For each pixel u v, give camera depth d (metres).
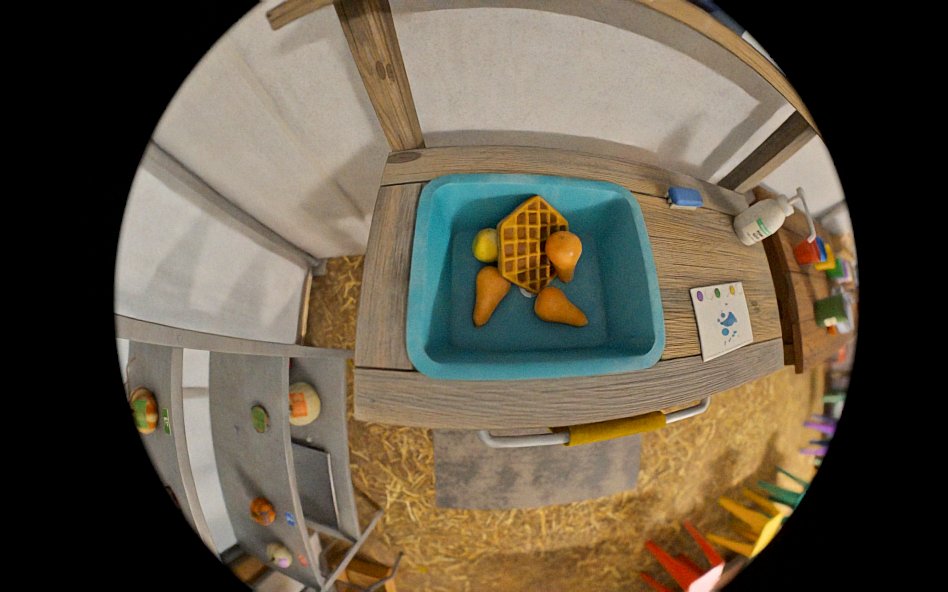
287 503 0.393
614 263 0.450
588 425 0.368
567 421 0.309
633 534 0.844
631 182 0.408
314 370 0.794
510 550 0.855
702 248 0.377
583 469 0.966
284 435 0.448
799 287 0.341
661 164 0.536
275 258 0.901
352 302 1.165
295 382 0.779
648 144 0.478
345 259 1.223
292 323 1.031
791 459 0.805
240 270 0.687
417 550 0.845
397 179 0.403
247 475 0.400
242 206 0.625
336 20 0.189
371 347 0.333
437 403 0.315
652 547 0.754
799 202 0.439
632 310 0.393
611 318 0.458
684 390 0.314
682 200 0.364
